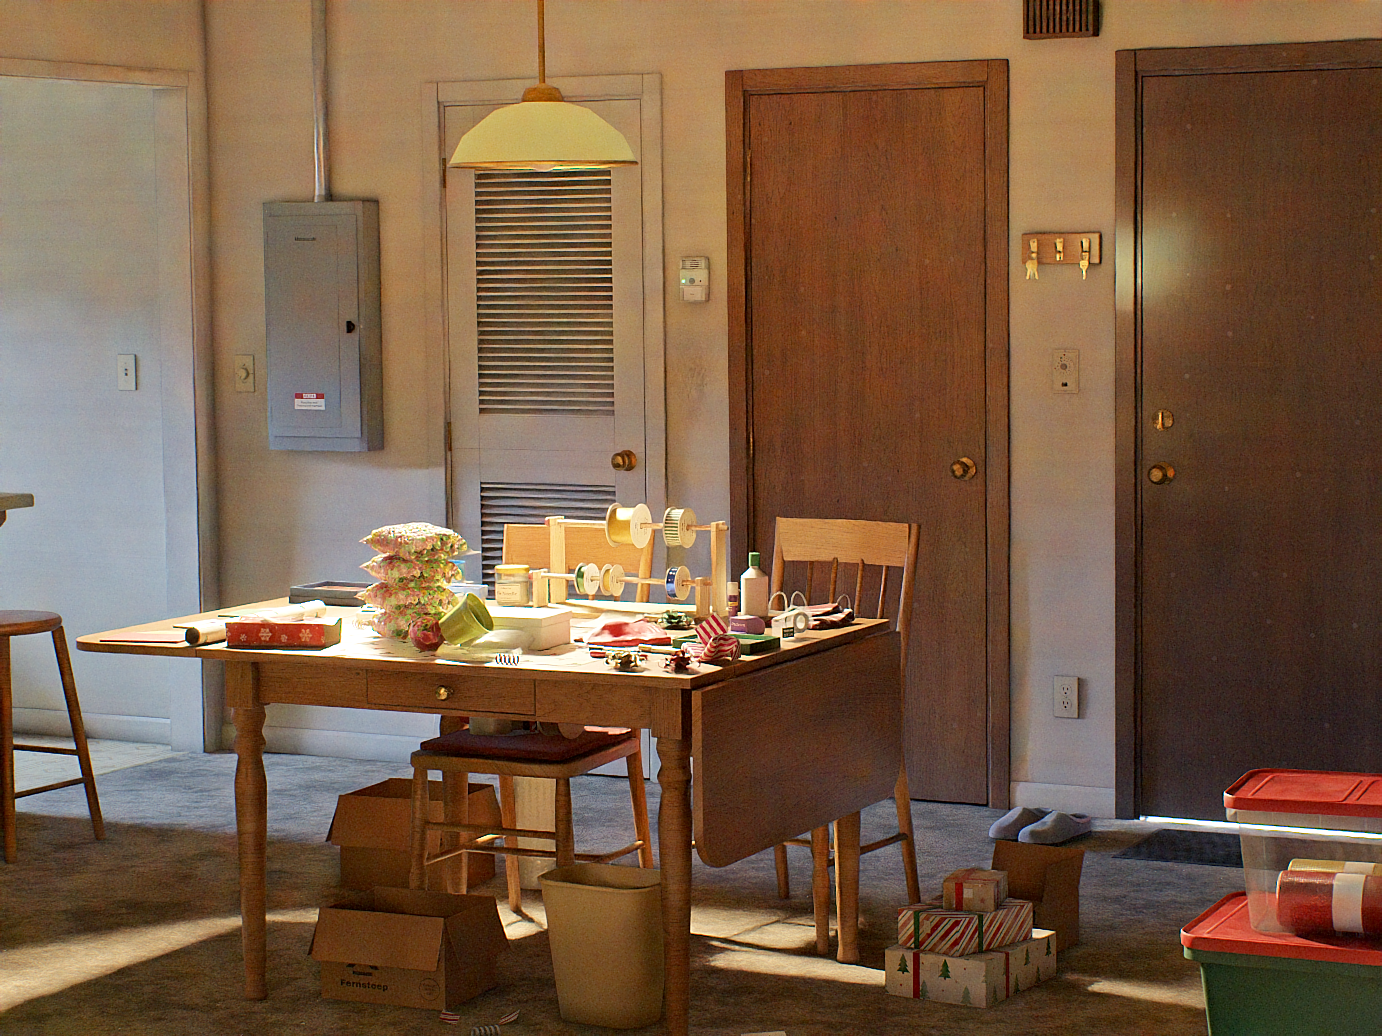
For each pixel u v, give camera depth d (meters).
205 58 9.534
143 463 9.781
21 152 9.897
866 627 6.587
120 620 9.877
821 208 8.617
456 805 7.144
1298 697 8.106
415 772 6.868
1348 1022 5.271
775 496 8.761
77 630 9.961
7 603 10.085
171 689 9.669
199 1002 6.444
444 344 9.226
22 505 8.506
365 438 9.272
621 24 8.857
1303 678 8.096
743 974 6.632
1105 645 8.342
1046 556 8.398
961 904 6.429
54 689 10.026
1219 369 8.128
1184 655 8.241
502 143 6.276
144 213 9.694
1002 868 7.000
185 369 9.537
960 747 8.565
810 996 6.428
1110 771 8.367
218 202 9.560
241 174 9.511
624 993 6.168
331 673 6.298
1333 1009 5.278
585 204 8.966
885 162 8.516
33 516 10.004
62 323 9.881
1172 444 8.205
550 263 9.051
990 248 8.381
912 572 7.094
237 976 6.672
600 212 8.946
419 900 6.619
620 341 8.949
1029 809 8.128
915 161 8.474
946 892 6.438
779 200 8.675
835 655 6.386
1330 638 8.053
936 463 8.524
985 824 8.300
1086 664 8.372
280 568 9.572
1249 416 8.101
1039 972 6.521
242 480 9.609
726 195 8.736
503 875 7.705
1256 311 8.068
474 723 6.909
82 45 8.994
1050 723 8.435
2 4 8.670
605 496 9.022
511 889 7.273
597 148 6.298
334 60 9.318
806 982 6.552
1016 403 8.399
